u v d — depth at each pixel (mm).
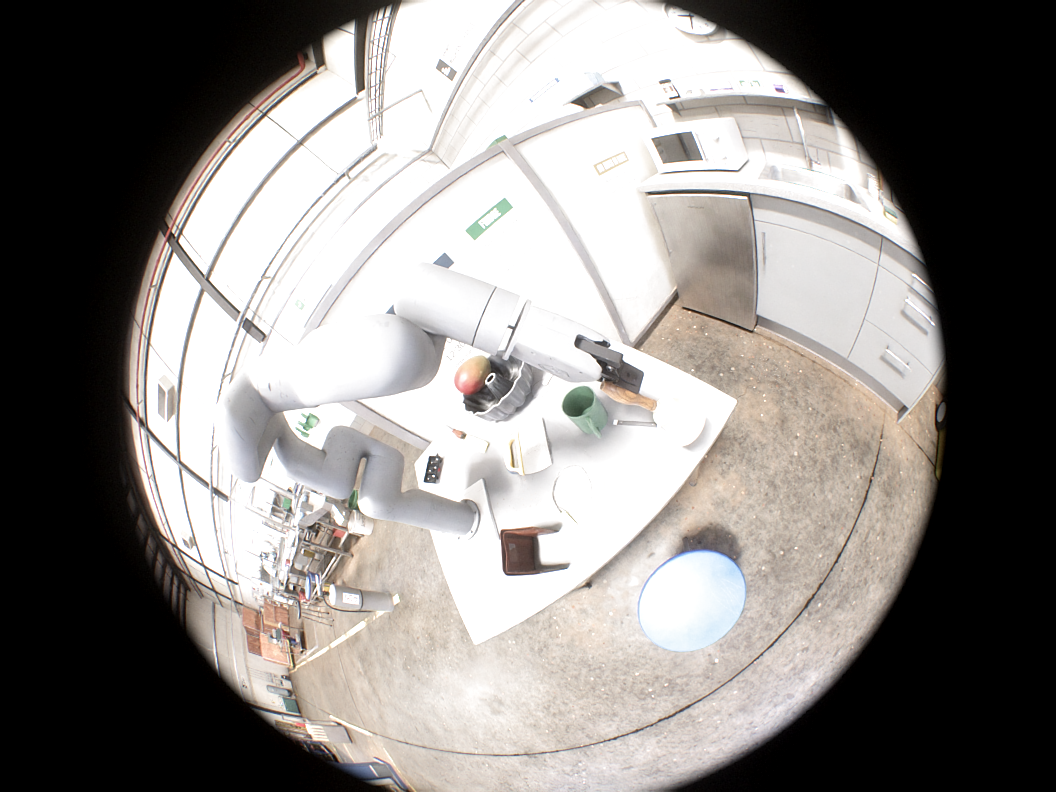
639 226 1026
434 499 519
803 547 407
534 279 924
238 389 144
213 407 1578
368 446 442
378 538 2096
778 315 763
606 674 571
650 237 1095
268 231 1458
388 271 645
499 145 555
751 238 589
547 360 248
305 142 942
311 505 1990
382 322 169
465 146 1852
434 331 245
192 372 1177
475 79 755
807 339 691
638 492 423
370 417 825
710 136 389
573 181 760
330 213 1975
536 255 874
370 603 1286
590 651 693
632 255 1099
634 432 495
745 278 783
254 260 1517
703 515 806
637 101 546
